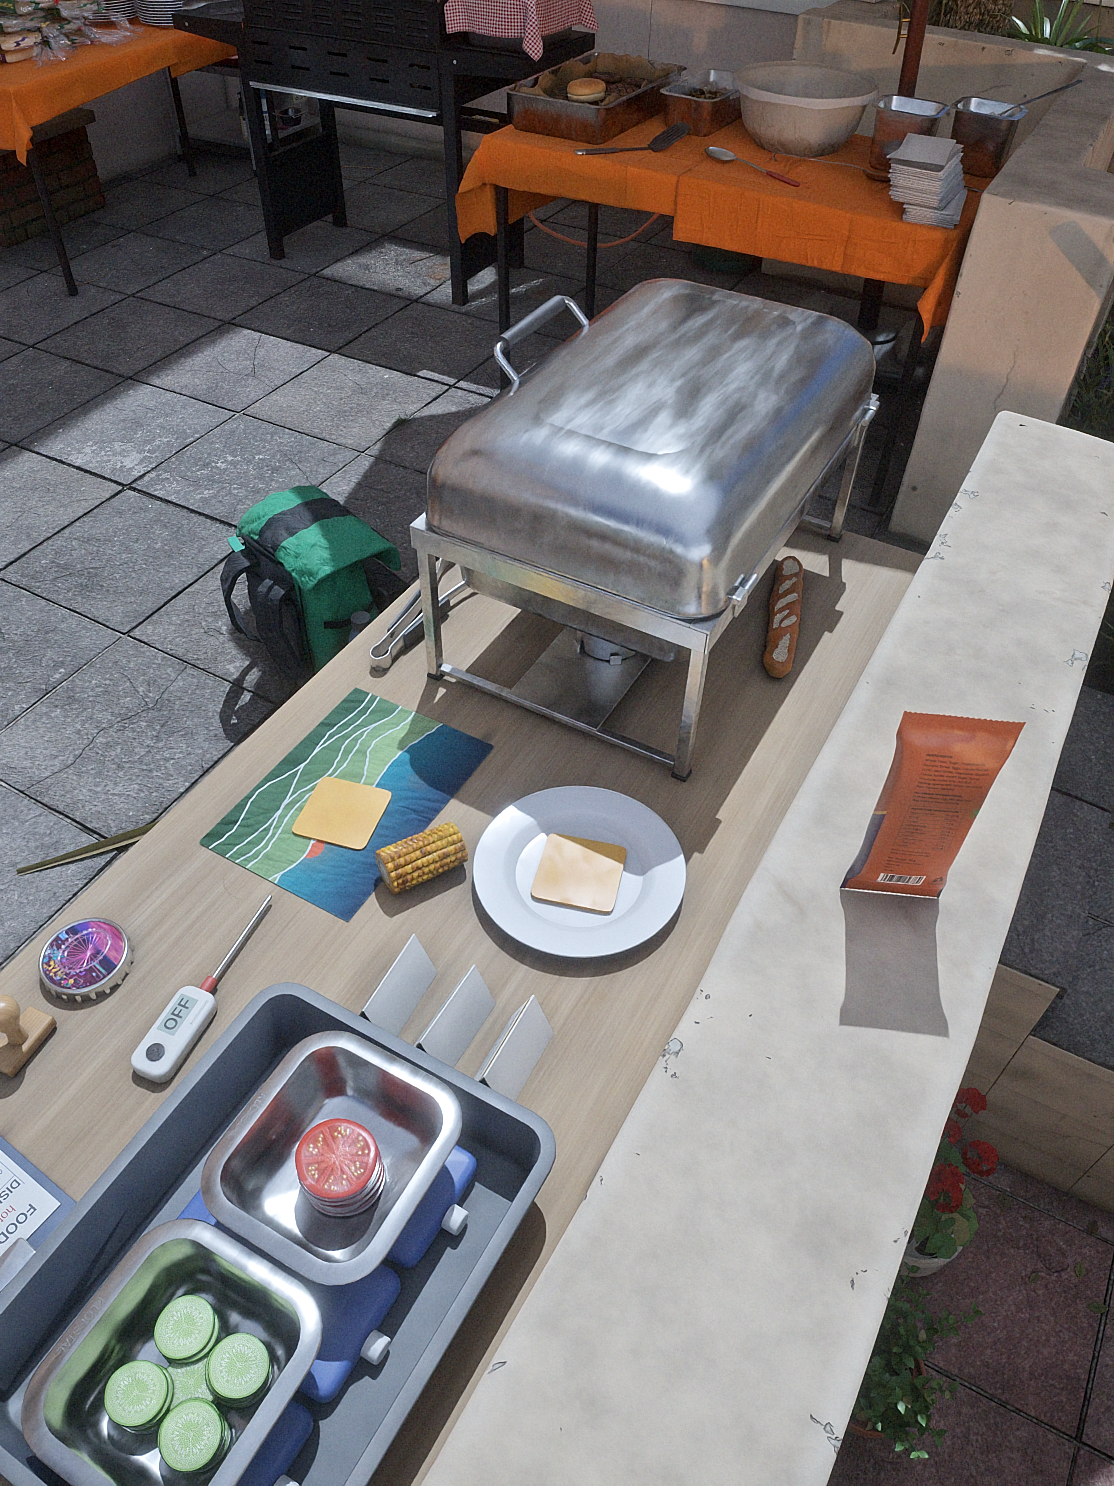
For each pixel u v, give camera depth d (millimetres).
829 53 3371
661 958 1032
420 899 1076
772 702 1285
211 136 4678
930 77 3271
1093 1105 2217
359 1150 819
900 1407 1813
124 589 2579
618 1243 629
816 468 1200
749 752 1226
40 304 3721
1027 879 2223
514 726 1250
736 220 2530
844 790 881
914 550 2736
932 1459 2085
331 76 3378
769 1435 557
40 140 3982
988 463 1250
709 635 1030
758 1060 712
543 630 1372
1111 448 1286
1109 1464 2074
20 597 2553
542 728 1248
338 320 3633
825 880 815
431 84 3228
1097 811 2361
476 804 1165
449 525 1118
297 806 1158
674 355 1187
